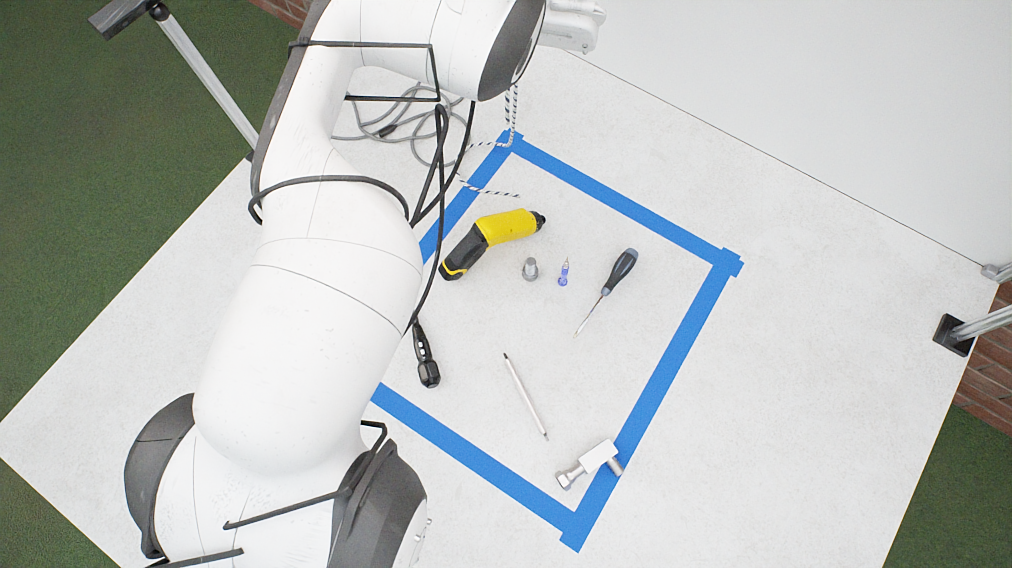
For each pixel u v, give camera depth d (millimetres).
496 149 1200
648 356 1047
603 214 1145
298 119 402
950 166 959
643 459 987
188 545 384
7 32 2276
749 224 1130
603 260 1112
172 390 1046
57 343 1834
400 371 1049
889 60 873
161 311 1098
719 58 1056
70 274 1914
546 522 957
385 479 385
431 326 1076
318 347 334
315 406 334
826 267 1096
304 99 412
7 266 1930
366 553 366
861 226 1123
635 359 1046
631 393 1025
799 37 929
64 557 1620
